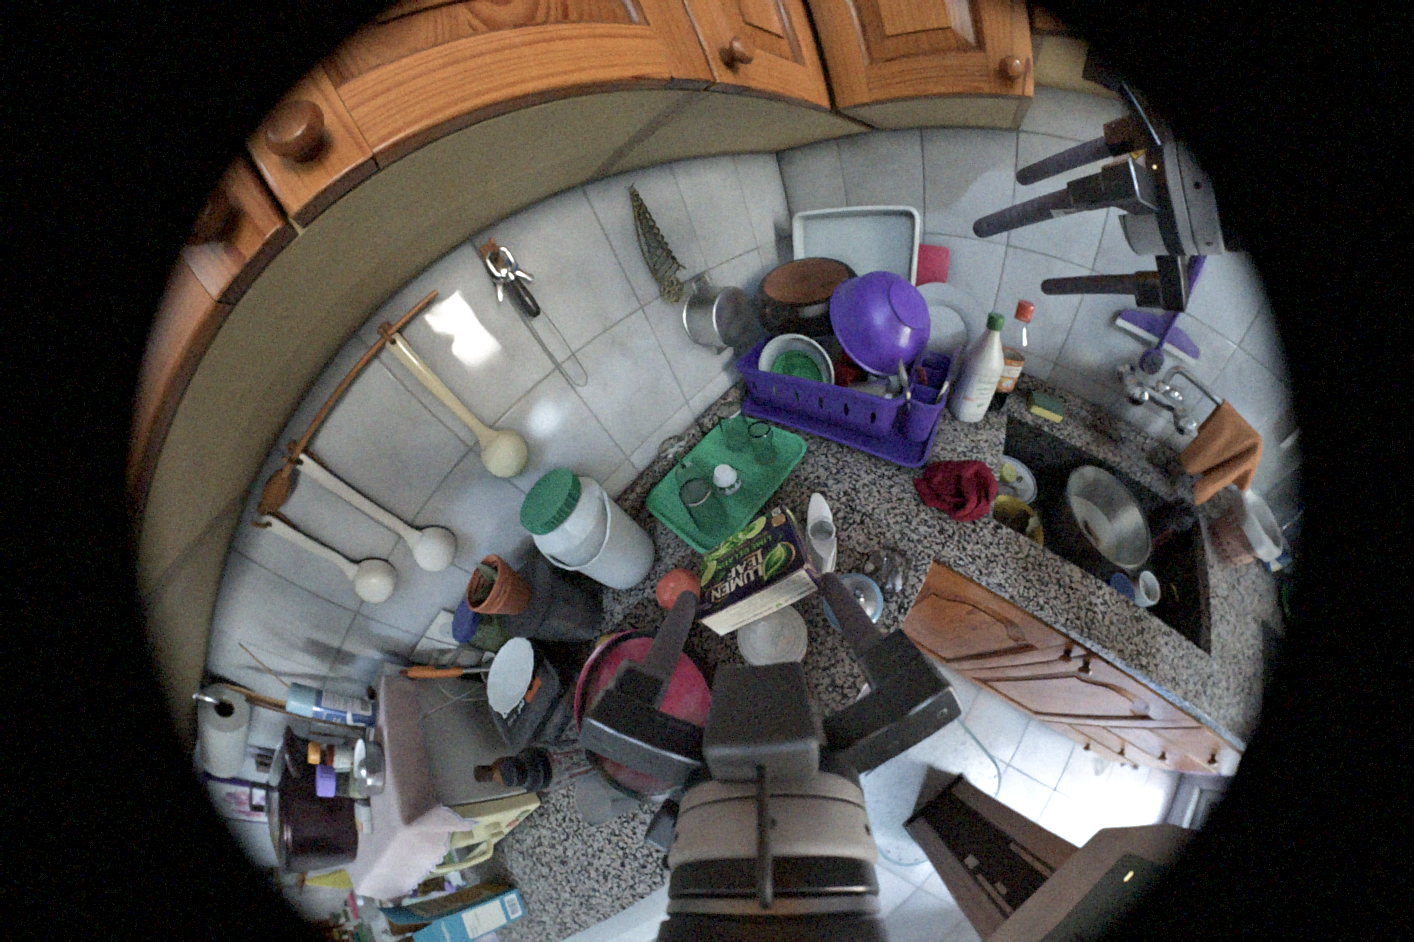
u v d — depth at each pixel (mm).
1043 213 55
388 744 169
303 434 131
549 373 400
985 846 183
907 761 561
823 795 51
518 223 242
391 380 221
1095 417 326
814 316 479
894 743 63
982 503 369
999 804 257
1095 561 283
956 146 193
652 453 645
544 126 90
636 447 604
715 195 414
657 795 221
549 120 86
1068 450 397
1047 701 386
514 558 482
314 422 139
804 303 476
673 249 433
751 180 438
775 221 551
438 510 339
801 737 55
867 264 492
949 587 461
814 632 394
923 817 410
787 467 583
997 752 548
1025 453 513
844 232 471
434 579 361
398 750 175
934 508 431
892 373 482
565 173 196
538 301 329
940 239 383
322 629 189
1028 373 439
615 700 88
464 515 378
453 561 384
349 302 106
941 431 511
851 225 448
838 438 568
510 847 242
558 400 432
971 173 220
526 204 224
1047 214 53
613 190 298
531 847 246
